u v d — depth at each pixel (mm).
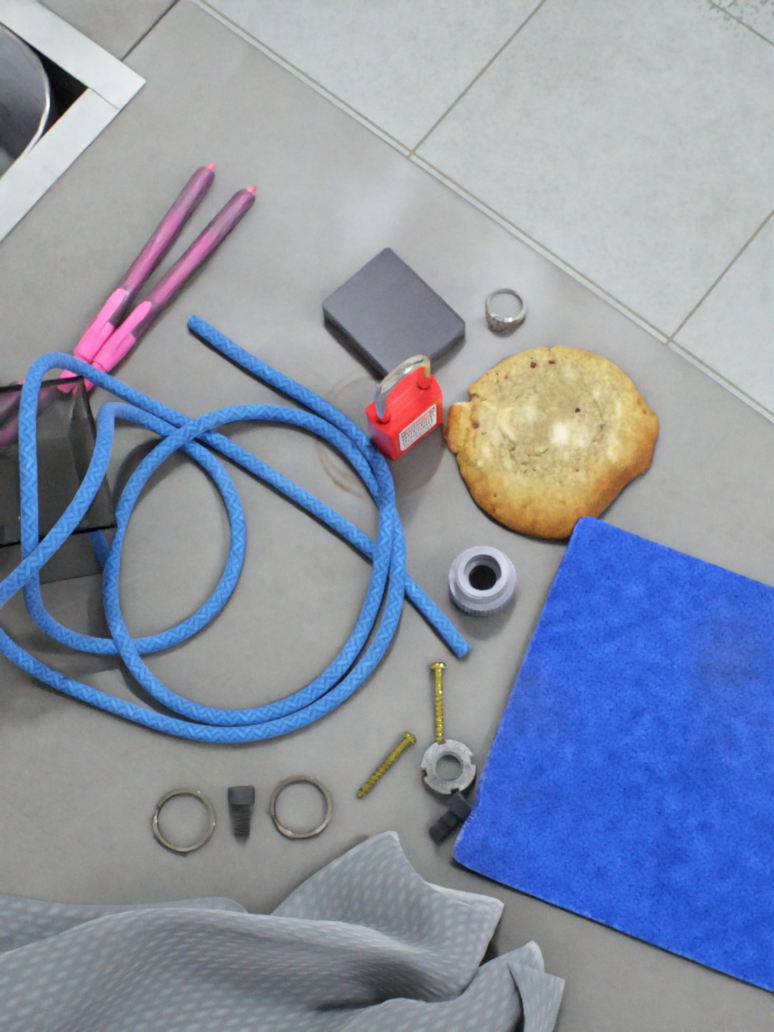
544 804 879
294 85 981
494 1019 804
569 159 1889
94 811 887
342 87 1915
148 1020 854
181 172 970
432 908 824
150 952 839
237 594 912
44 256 959
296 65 1922
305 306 949
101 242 961
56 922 873
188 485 927
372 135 972
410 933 835
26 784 891
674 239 1864
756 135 1891
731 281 1851
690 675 893
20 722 898
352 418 934
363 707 897
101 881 879
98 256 959
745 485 920
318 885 865
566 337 942
